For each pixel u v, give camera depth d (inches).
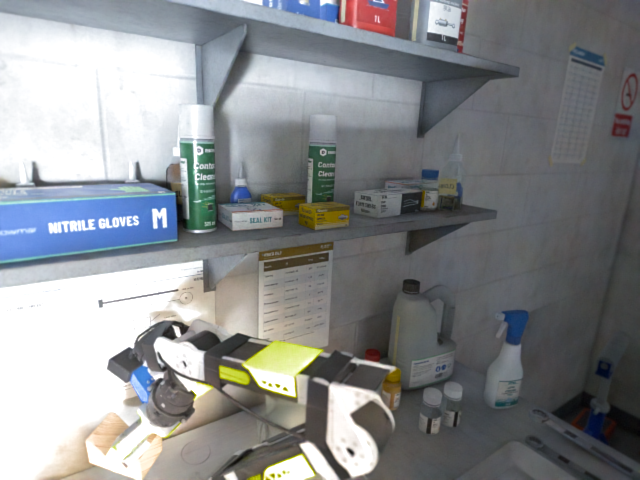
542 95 54.86
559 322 76.01
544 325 72.50
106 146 26.72
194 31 24.73
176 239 23.82
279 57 31.87
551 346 76.50
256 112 32.12
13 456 27.88
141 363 24.45
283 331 38.73
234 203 30.14
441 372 42.36
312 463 17.96
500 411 38.68
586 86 61.07
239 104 31.18
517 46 49.24
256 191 33.74
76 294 27.69
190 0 19.78
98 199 20.74
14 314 25.90
